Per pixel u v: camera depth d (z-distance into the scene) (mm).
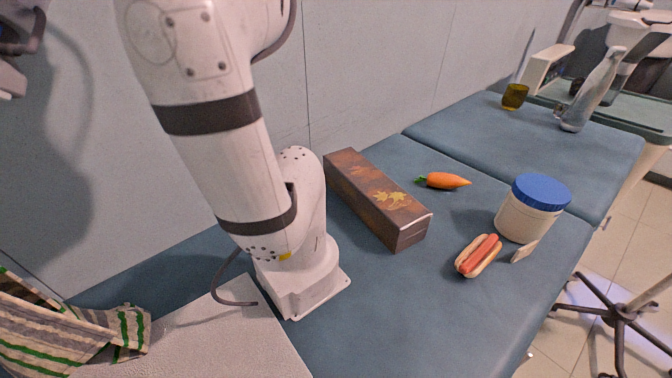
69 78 392
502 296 524
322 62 662
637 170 1095
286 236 277
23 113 380
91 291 526
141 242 587
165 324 470
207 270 561
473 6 961
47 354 338
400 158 863
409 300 517
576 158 870
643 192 1855
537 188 567
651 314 1236
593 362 1091
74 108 412
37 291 315
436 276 555
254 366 426
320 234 433
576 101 936
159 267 565
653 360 1098
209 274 554
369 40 725
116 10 163
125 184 510
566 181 784
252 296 508
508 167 832
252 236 268
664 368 1078
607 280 1362
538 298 523
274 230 262
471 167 839
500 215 629
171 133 204
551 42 1706
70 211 474
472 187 761
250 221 253
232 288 520
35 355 333
